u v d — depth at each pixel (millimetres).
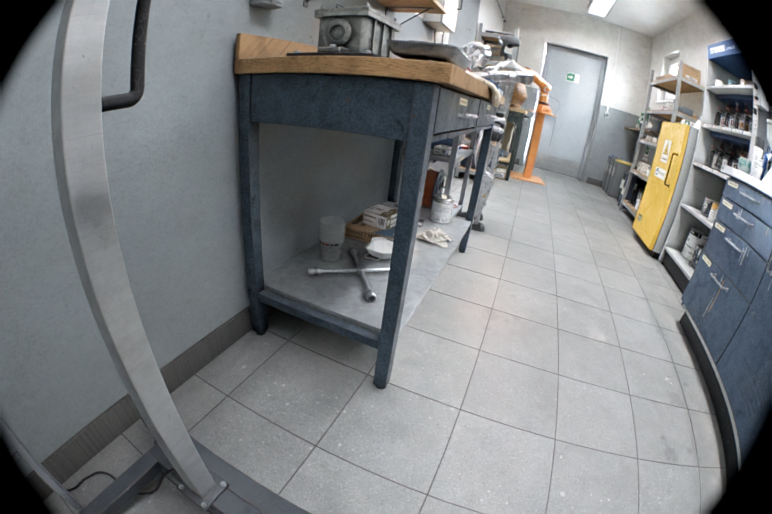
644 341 1277
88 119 214
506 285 1624
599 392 1006
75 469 518
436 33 1945
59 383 506
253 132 817
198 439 737
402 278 788
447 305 1421
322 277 1141
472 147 2289
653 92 3530
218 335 993
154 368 363
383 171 1850
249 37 714
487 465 767
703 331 1098
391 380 1020
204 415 807
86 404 580
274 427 817
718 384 900
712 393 921
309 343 1130
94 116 219
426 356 1132
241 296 1067
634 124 4129
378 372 950
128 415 701
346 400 932
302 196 1226
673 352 1204
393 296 820
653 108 3536
